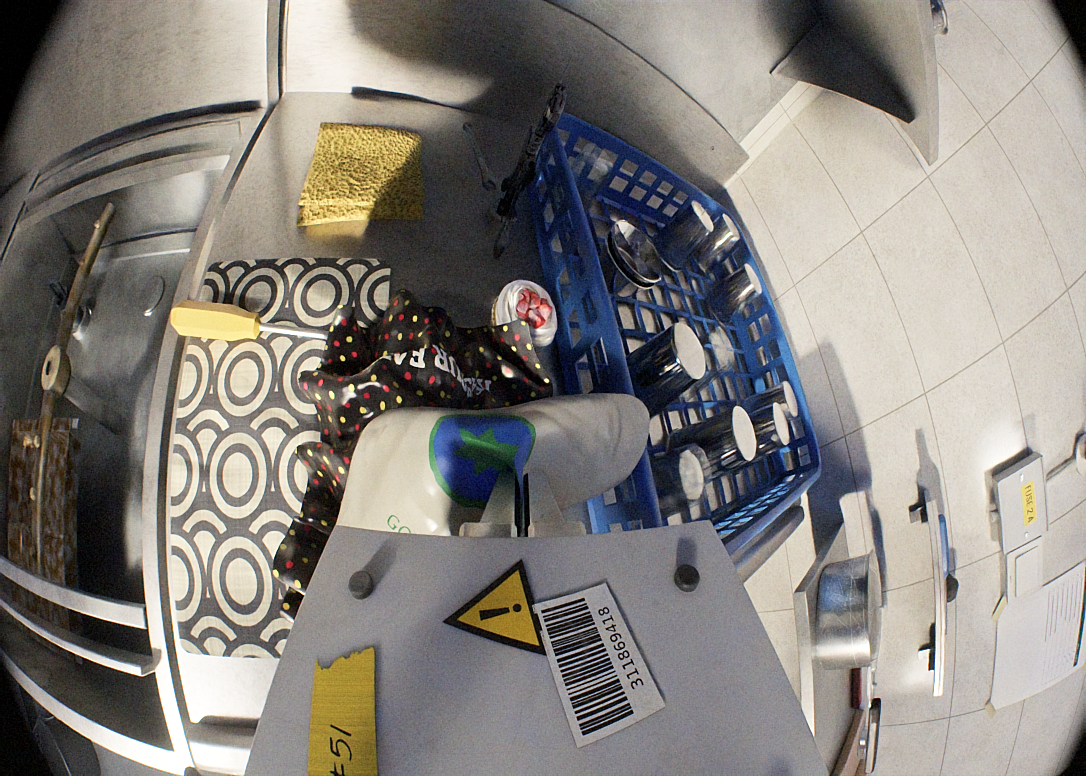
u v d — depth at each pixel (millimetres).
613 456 167
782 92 461
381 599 58
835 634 291
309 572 162
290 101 284
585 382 377
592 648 55
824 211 505
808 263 559
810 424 497
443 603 60
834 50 297
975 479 238
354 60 302
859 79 276
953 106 172
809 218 540
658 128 541
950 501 284
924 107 168
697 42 392
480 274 353
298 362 225
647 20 361
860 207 428
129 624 71
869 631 248
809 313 570
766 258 653
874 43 191
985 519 207
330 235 274
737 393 542
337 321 216
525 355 301
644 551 75
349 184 288
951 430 292
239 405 186
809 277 561
